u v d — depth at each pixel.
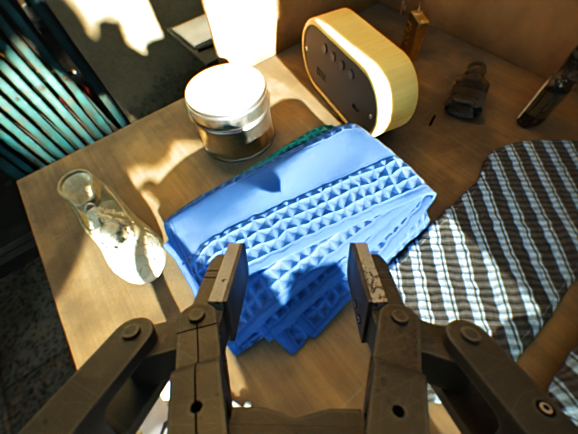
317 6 0.354
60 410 0.066
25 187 0.278
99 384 0.071
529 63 0.314
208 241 0.193
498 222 0.224
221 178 0.268
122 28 0.741
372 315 0.094
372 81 0.223
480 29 0.333
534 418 0.062
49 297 0.971
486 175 0.247
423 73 0.328
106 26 0.718
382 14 0.399
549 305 0.189
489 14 0.318
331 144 0.224
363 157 0.214
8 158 0.849
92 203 0.202
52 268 0.232
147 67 0.841
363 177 0.208
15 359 0.877
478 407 0.082
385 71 0.223
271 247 0.185
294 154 0.221
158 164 0.282
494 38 0.327
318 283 0.186
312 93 0.322
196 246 0.198
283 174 0.208
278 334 0.180
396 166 0.204
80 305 0.215
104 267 0.230
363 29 0.250
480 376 0.070
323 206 0.198
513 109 0.290
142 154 0.291
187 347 0.079
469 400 0.083
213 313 0.090
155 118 0.317
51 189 0.274
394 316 0.085
